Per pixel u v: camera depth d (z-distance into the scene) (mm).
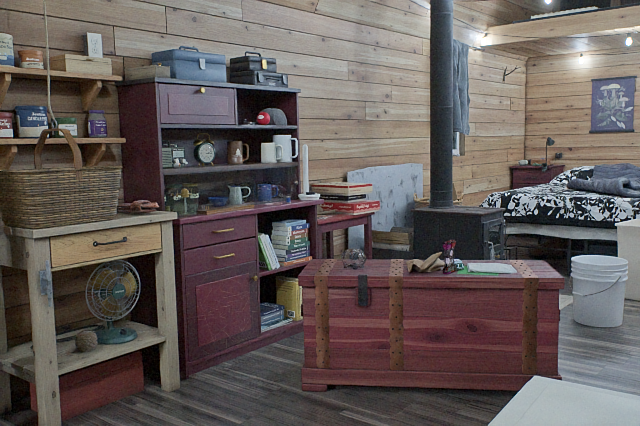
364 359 2724
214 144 3532
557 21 5633
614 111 6588
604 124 6660
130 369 2764
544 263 2856
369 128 4749
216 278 3050
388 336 2698
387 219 4940
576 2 6717
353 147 4598
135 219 2576
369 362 2723
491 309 2624
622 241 4196
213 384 2872
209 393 2770
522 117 7125
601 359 3093
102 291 2654
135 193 3036
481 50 6182
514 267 2781
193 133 3411
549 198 4931
